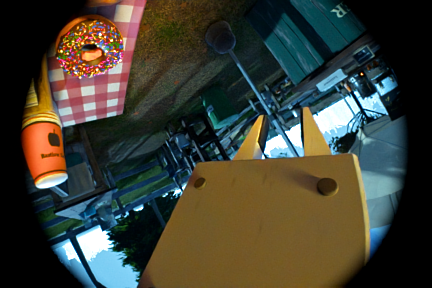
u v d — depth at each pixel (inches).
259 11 54.31
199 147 120.61
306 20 49.93
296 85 54.24
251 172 2.72
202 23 54.36
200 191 2.94
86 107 14.69
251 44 79.08
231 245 2.03
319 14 42.03
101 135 88.70
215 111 98.44
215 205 2.59
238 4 52.72
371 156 90.12
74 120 15.30
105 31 7.96
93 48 9.94
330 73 53.32
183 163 176.59
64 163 10.94
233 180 2.78
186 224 2.57
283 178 2.38
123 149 123.83
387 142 101.50
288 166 2.48
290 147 52.88
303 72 51.29
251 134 4.97
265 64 108.37
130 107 79.71
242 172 2.81
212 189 2.85
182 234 2.47
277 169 2.53
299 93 127.83
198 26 54.66
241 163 2.97
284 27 50.55
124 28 9.88
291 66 53.38
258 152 4.68
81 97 13.24
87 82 12.21
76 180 58.02
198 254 2.13
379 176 68.43
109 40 8.49
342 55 40.58
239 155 4.53
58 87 10.91
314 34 45.16
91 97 13.93
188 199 2.94
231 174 2.89
